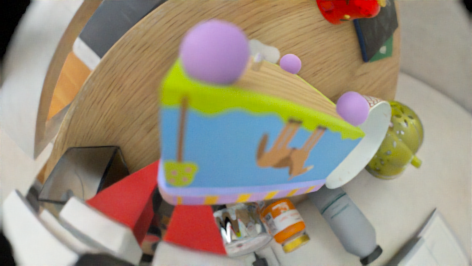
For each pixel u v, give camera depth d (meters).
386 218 0.240
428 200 0.184
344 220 0.214
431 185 0.196
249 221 0.208
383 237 0.218
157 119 0.124
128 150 0.128
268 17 0.102
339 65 0.155
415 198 0.214
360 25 0.114
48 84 0.094
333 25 0.119
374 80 0.196
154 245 0.227
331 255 0.261
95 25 0.284
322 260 0.263
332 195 0.254
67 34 0.074
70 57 0.387
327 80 0.164
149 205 0.053
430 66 0.271
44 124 0.127
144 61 0.091
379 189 0.292
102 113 0.096
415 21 0.214
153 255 0.270
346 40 0.135
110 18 0.306
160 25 0.079
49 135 0.163
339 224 0.219
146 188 0.054
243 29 0.104
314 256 0.278
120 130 0.114
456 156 0.158
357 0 0.066
